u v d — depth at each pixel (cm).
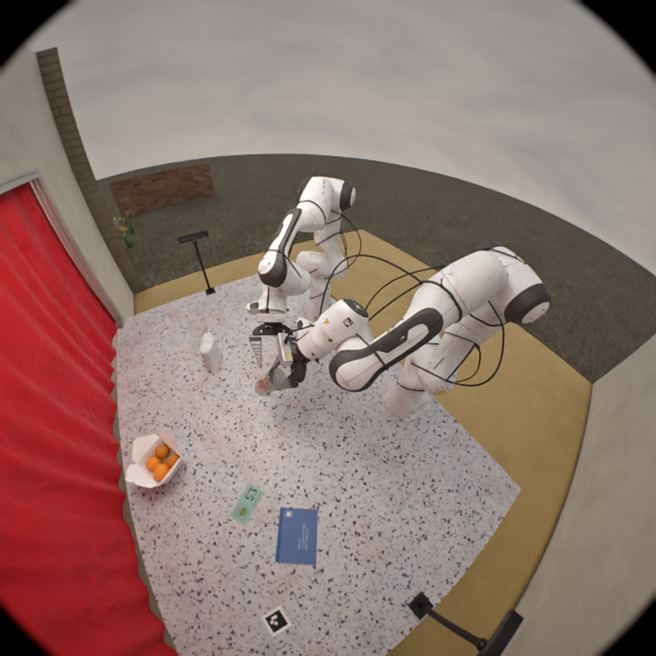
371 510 64.5
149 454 65.5
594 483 101.6
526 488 126.0
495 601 80.0
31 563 18.3
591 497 95.3
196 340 108.3
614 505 74.5
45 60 62.5
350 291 273.2
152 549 49.0
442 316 39.5
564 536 90.9
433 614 37.3
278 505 63.9
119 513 52.4
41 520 25.9
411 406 81.9
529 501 119.4
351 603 45.7
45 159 87.2
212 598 43.2
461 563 52.1
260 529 58.4
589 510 89.1
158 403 83.2
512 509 117.1
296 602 45.3
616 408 130.4
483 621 73.3
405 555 55.0
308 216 63.0
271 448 76.6
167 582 43.7
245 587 46.7
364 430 83.8
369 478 71.6
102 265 167.0
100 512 45.2
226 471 69.4
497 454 145.2
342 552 55.6
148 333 108.8
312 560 53.3
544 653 39.2
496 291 37.6
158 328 111.8
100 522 42.2
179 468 67.7
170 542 51.6
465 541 56.7
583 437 150.7
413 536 58.8
